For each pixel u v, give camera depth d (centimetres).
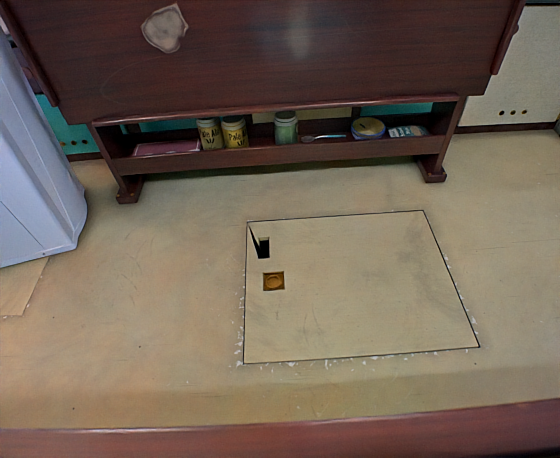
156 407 66.4
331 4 63.9
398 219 95.2
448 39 69.5
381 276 83.5
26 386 69.8
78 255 92.7
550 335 71.2
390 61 72.7
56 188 86.1
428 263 85.2
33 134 76.7
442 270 83.6
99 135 88.3
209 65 71.8
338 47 70.1
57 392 68.9
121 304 82.0
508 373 66.8
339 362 70.5
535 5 87.0
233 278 85.4
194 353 73.3
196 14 64.2
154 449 20.6
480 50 71.4
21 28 63.7
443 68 74.3
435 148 96.1
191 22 65.2
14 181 74.3
